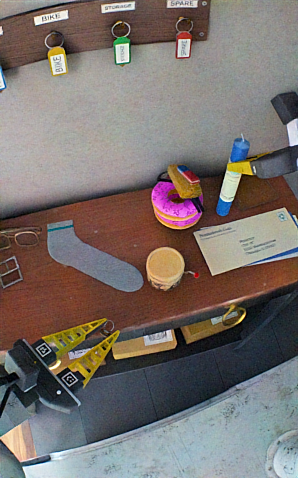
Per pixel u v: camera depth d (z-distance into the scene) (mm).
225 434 489
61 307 588
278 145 761
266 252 648
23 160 606
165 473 451
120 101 555
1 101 478
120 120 593
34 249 656
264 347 1311
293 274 625
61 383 419
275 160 417
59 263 639
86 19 385
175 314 584
